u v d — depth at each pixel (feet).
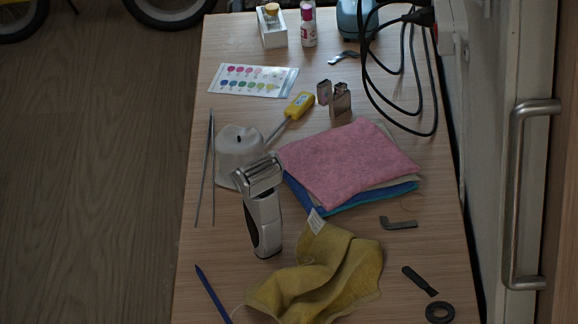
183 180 9.736
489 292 4.589
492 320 4.537
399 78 6.285
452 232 5.310
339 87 5.968
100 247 9.160
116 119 10.481
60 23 11.856
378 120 5.941
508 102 3.857
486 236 4.928
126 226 9.334
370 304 4.995
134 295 8.716
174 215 9.397
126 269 8.943
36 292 8.813
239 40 6.693
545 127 3.920
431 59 6.404
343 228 5.322
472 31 4.996
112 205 9.550
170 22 11.465
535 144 3.965
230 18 6.888
